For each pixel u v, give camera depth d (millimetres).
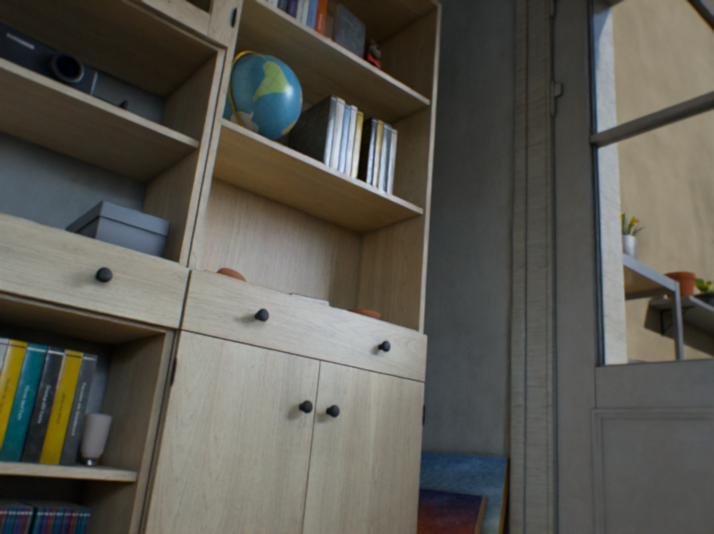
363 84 2016
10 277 1152
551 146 1963
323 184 1828
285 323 1526
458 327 2067
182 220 1449
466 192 2206
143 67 1663
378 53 2140
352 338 1654
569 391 1697
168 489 1269
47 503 1299
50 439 1240
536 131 2014
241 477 1378
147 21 1482
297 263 1995
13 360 1221
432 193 2344
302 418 1508
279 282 1937
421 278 1902
